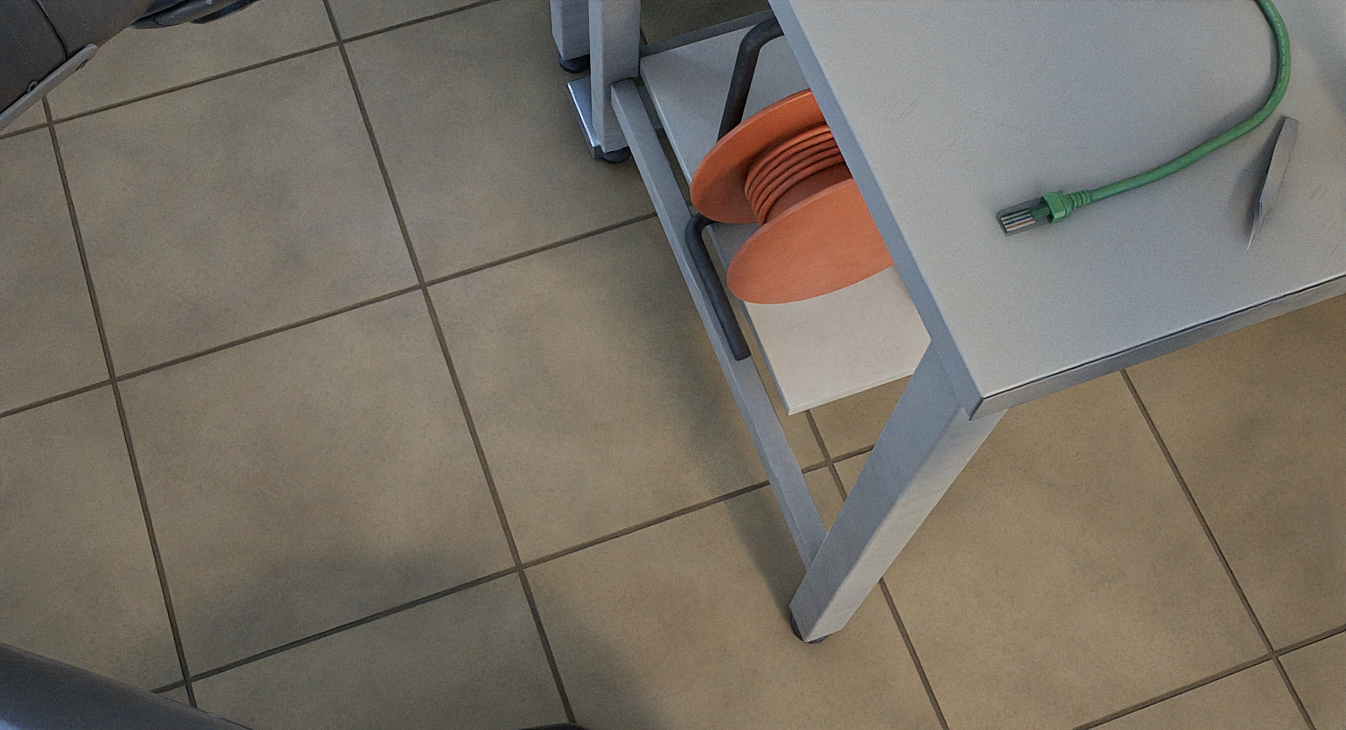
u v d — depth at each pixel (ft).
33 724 0.422
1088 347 2.054
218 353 4.772
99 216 4.957
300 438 4.664
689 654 4.424
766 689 4.389
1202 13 2.281
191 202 4.986
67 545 4.511
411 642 4.419
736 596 4.497
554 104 5.171
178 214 4.967
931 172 2.158
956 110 2.201
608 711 4.353
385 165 5.060
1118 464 4.694
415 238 4.952
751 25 4.672
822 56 2.233
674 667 4.408
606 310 4.864
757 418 4.150
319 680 4.369
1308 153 2.186
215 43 5.238
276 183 5.022
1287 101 2.221
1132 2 2.286
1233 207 2.147
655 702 4.366
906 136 2.181
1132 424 4.748
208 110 5.129
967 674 4.420
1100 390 4.792
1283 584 4.552
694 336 4.834
